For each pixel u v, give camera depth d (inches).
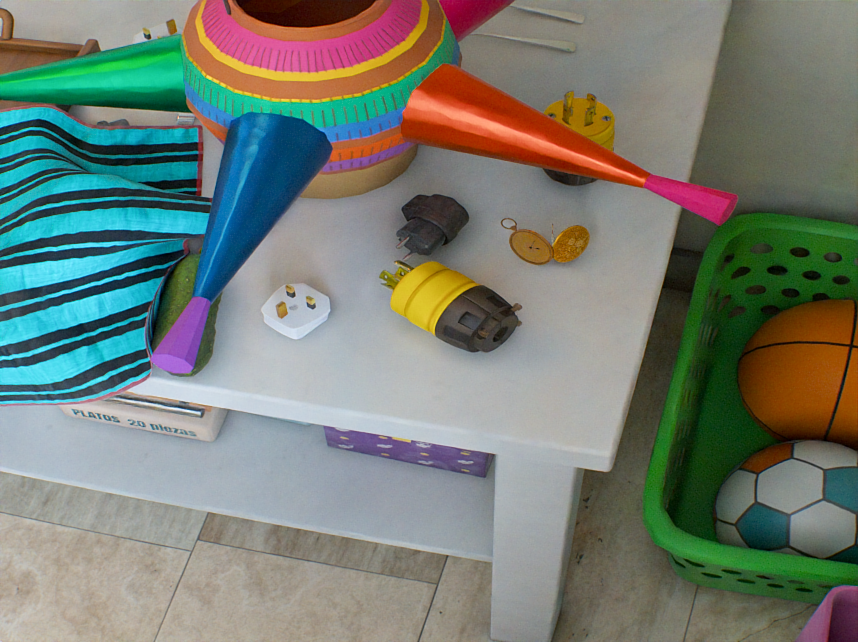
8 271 52.83
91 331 54.26
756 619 76.12
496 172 58.28
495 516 60.72
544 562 64.25
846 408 74.82
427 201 55.59
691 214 82.42
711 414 83.45
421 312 52.26
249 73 50.74
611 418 51.67
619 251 55.89
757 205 80.35
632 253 55.82
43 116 58.98
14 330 53.29
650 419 83.46
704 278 75.84
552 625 72.05
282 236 56.68
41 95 54.27
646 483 69.14
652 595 77.15
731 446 82.20
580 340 53.59
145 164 58.93
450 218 55.17
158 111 60.70
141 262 55.68
